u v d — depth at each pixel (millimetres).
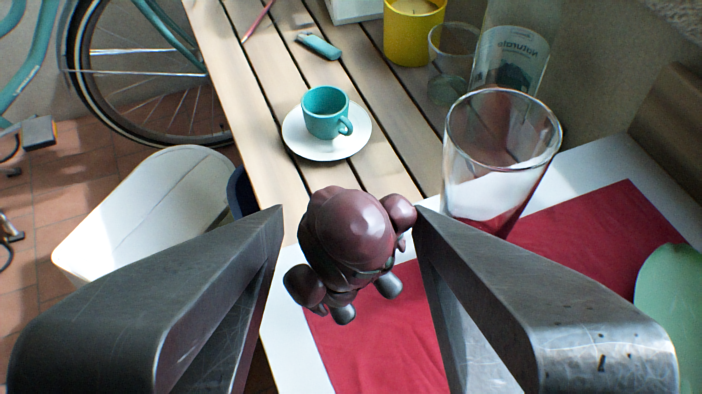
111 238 1005
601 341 72
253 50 835
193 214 1046
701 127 490
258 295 123
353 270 122
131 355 70
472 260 101
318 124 669
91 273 963
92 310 77
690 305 428
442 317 119
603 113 647
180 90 1870
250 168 690
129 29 1633
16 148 1374
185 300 82
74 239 1014
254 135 725
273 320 444
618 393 71
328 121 663
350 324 441
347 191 110
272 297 457
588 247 488
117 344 71
